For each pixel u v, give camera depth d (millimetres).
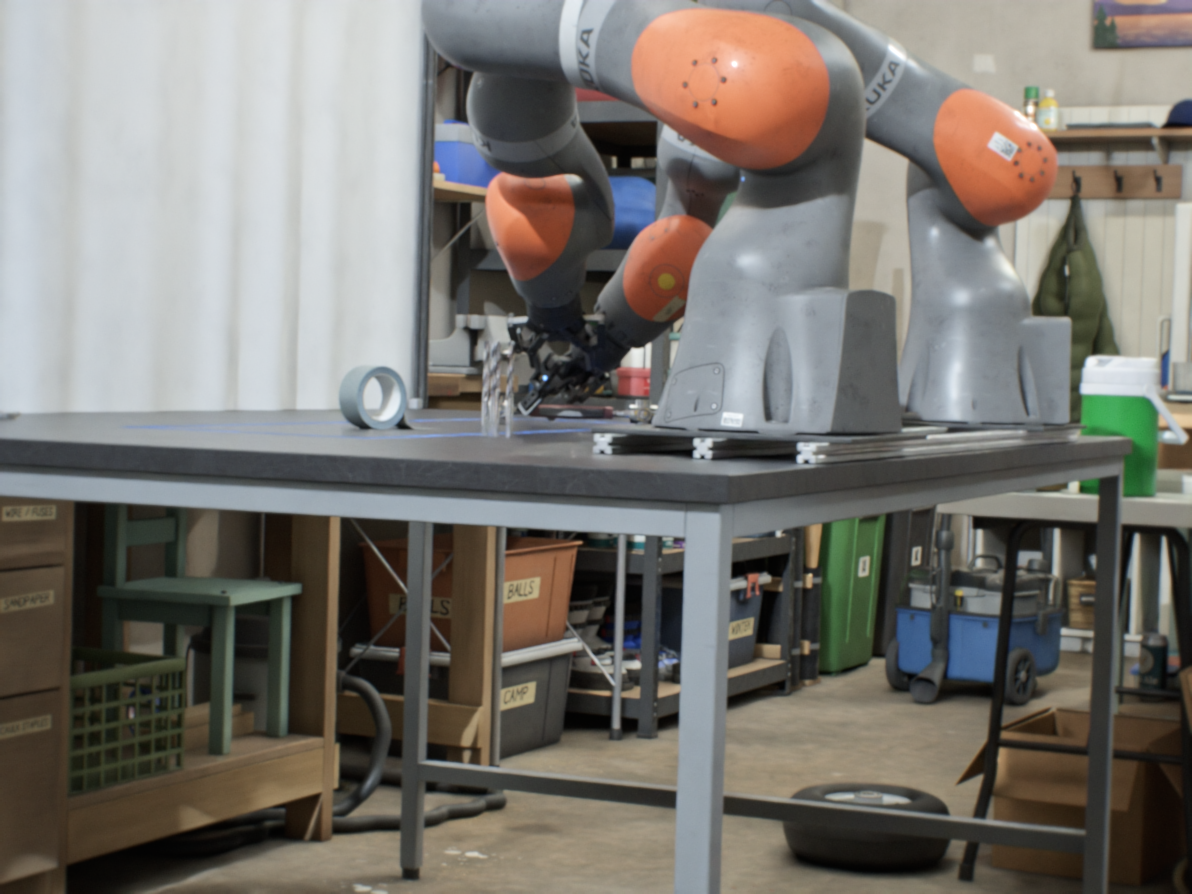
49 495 2357
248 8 3756
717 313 2471
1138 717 4817
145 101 3496
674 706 6124
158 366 3559
